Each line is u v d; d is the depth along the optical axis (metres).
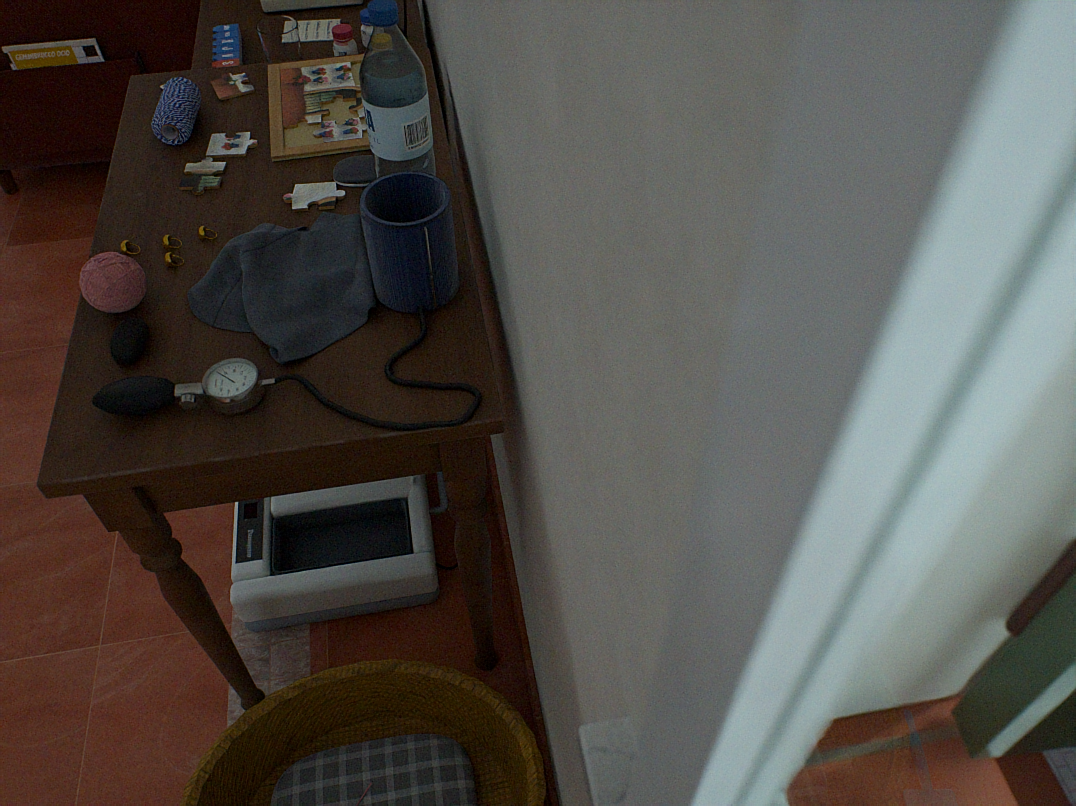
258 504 1.617
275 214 1.230
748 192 0.254
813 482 0.182
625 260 0.415
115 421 0.988
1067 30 0.109
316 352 1.054
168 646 1.582
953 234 0.132
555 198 0.589
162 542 1.098
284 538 1.636
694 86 0.286
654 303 0.374
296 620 1.575
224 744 1.312
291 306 1.085
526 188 0.725
